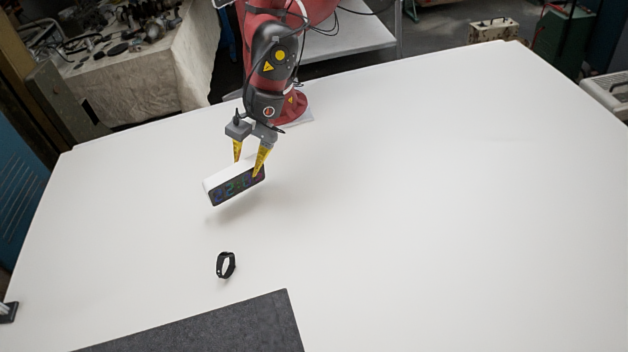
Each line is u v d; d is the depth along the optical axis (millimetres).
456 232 750
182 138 1161
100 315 734
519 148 889
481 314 615
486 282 657
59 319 737
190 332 678
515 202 775
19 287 818
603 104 1286
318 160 980
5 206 1160
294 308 690
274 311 687
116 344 676
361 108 1117
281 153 1026
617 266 612
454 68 1203
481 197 802
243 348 642
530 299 613
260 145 785
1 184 1159
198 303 728
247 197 925
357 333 635
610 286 589
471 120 997
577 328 553
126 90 1901
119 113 2007
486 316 610
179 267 801
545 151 866
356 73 1272
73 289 794
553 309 589
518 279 647
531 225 725
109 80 1846
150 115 2048
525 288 631
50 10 4264
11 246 1160
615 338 520
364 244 769
